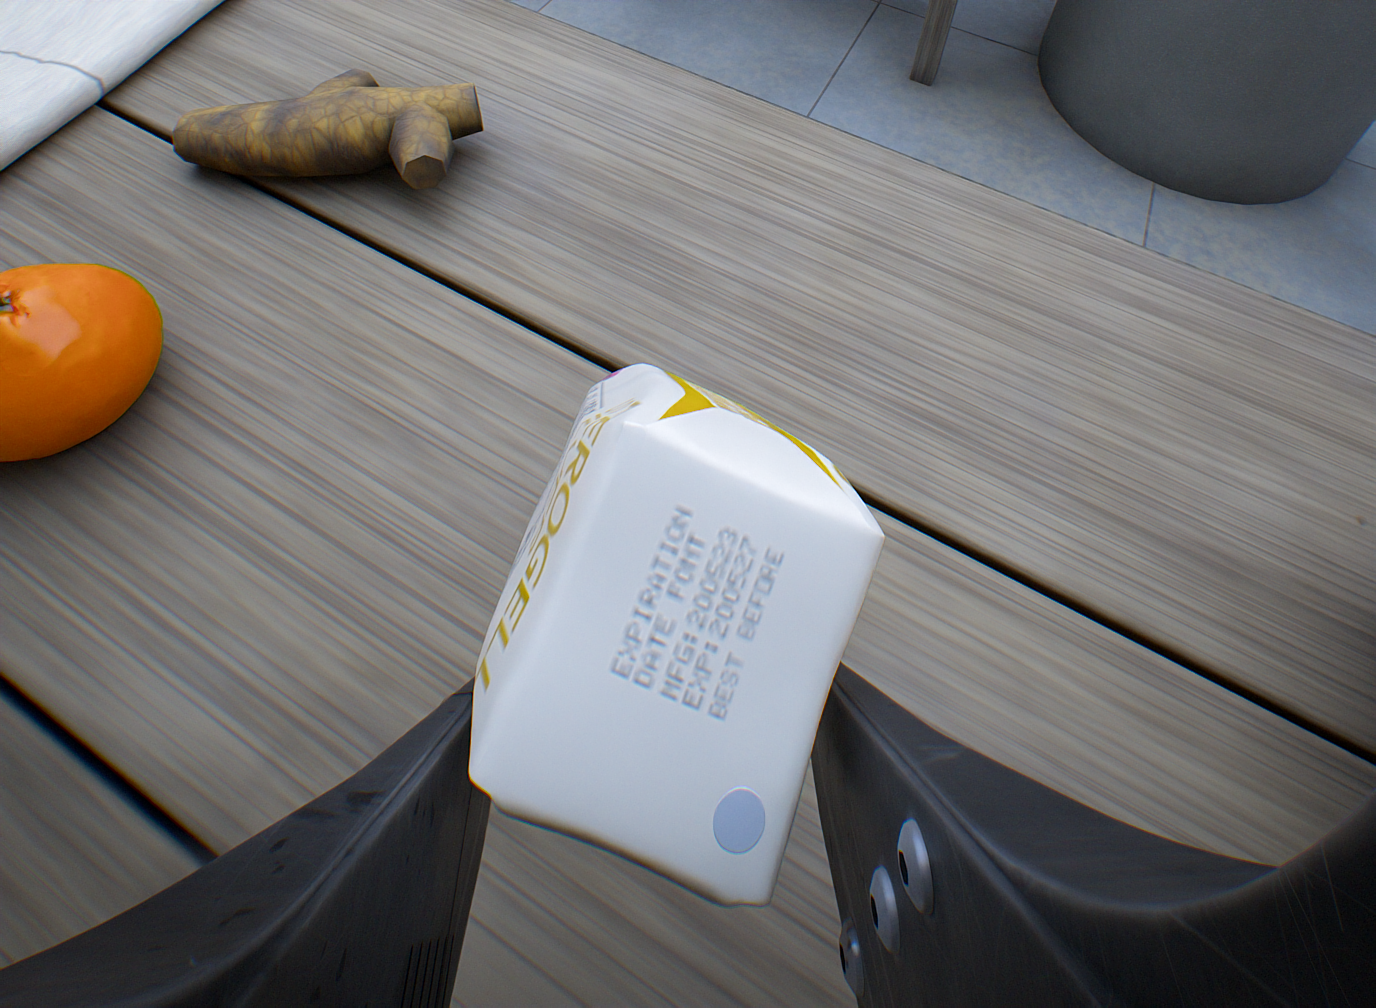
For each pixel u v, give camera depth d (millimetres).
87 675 224
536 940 194
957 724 230
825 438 286
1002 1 1883
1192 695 238
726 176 368
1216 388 310
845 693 101
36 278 254
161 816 221
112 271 271
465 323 307
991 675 238
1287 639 251
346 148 334
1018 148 1549
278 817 206
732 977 192
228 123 335
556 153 371
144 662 227
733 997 190
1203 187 1475
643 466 95
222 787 209
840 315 321
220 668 227
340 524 255
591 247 336
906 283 334
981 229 356
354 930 65
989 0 1882
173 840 204
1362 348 327
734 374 300
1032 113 1621
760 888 86
